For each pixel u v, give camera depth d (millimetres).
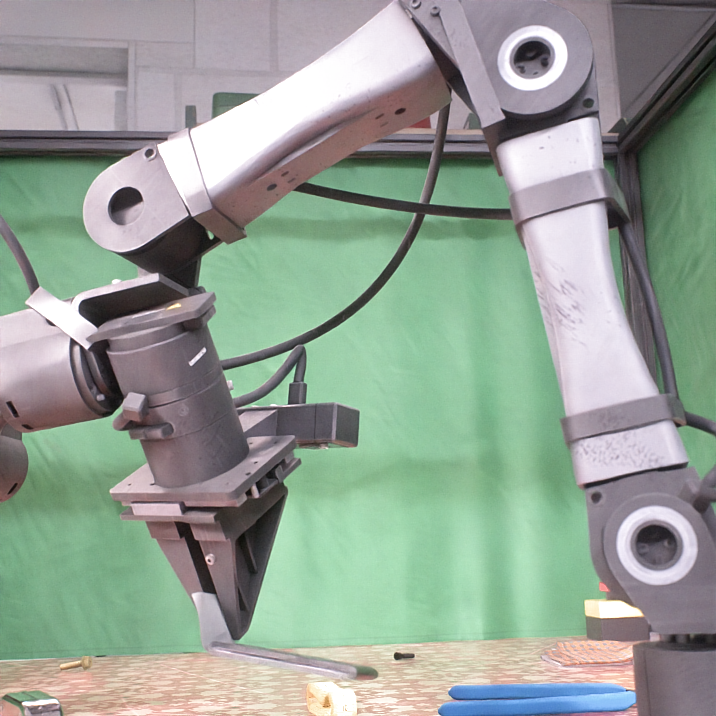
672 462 509
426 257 1604
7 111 3247
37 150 1535
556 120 558
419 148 1590
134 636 1447
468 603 1504
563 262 541
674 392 566
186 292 643
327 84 592
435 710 841
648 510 497
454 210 668
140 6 2135
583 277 536
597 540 514
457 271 1600
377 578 1493
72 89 3111
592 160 547
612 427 517
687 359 1477
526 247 561
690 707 484
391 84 584
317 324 1564
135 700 964
